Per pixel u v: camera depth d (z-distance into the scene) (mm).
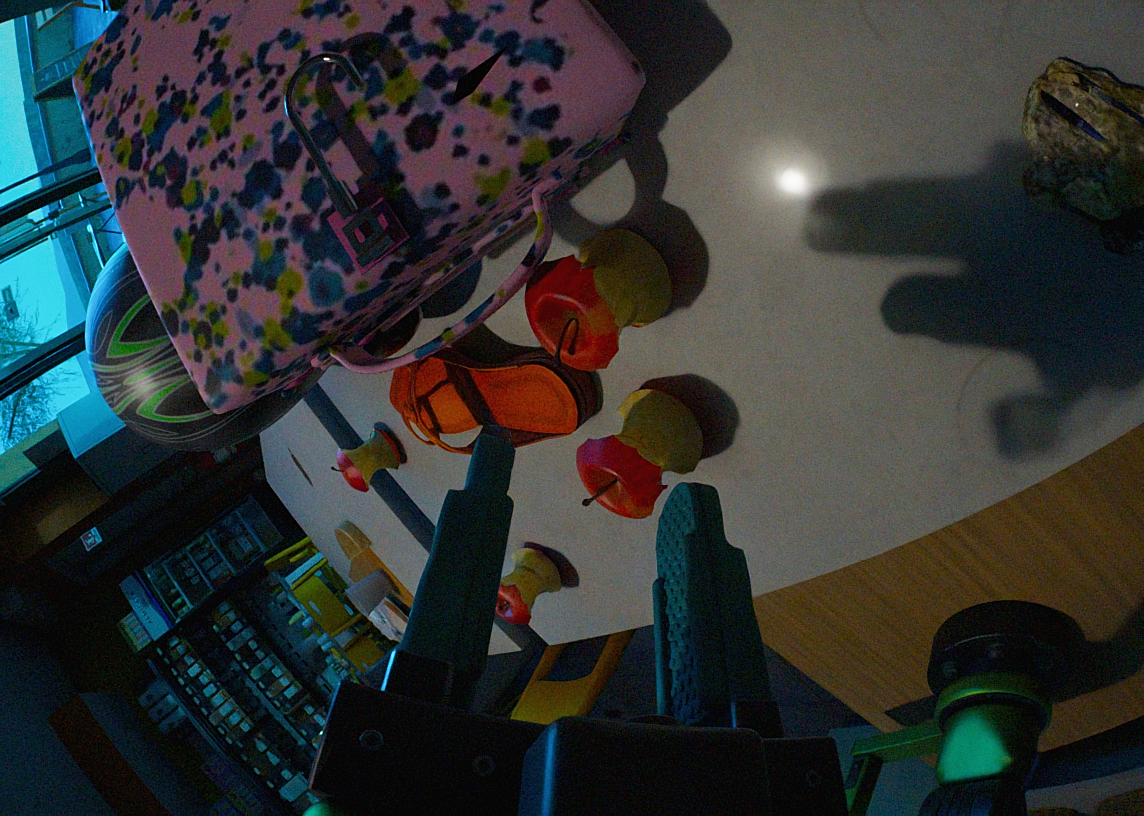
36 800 1212
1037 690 303
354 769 59
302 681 3574
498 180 185
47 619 2542
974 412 201
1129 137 101
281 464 1084
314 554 3229
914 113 162
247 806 2721
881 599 484
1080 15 98
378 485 736
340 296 194
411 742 65
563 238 303
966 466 214
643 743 55
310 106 177
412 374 380
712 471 321
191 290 194
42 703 2009
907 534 252
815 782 71
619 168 258
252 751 2975
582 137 187
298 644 4013
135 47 174
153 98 179
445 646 89
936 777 330
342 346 235
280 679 3464
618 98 175
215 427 394
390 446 573
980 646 376
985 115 144
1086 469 291
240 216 187
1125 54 93
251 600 3999
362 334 255
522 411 370
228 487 4449
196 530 3601
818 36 169
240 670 3615
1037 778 857
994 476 205
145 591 3119
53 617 2639
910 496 242
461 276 375
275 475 1204
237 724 3181
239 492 4496
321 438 774
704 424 307
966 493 219
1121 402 148
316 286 190
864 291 212
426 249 199
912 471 235
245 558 3886
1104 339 146
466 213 192
